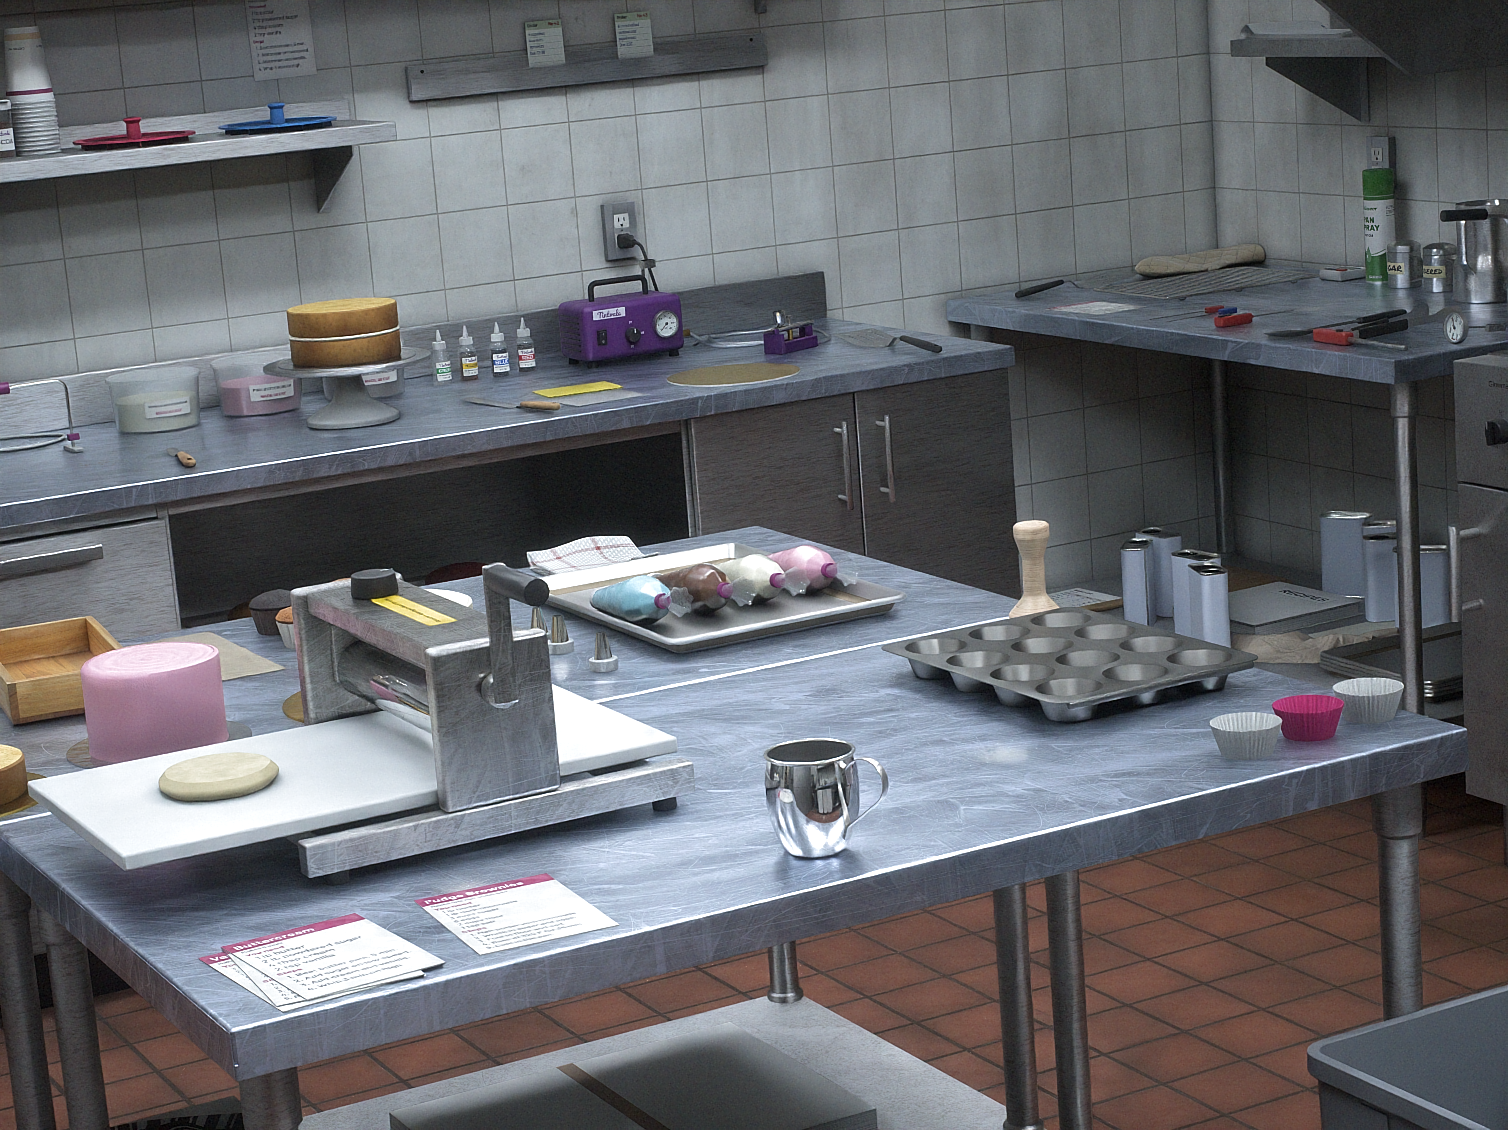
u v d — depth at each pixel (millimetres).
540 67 6077
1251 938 5112
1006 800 2886
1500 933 5044
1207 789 2871
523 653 2836
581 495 6025
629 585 3696
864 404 5738
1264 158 6763
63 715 3479
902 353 5865
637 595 3679
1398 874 3056
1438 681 5623
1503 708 5244
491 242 6106
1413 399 5397
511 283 6140
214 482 5121
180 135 5537
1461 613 5229
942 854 2736
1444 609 6125
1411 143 6324
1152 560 6413
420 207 6022
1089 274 6811
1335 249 6598
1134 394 6920
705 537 4241
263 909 2728
